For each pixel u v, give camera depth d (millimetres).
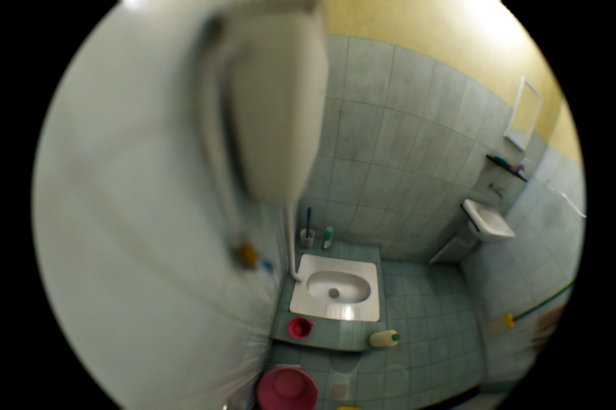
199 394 115
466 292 925
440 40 292
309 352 725
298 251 1130
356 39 402
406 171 748
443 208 837
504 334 347
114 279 61
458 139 550
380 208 944
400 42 365
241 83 149
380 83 508
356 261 1074
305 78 151
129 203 83
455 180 694
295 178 250
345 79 530
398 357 646
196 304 175
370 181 836
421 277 1131
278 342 764
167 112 102
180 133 128
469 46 244
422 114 541
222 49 90
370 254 1127
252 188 268
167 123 107
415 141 633
